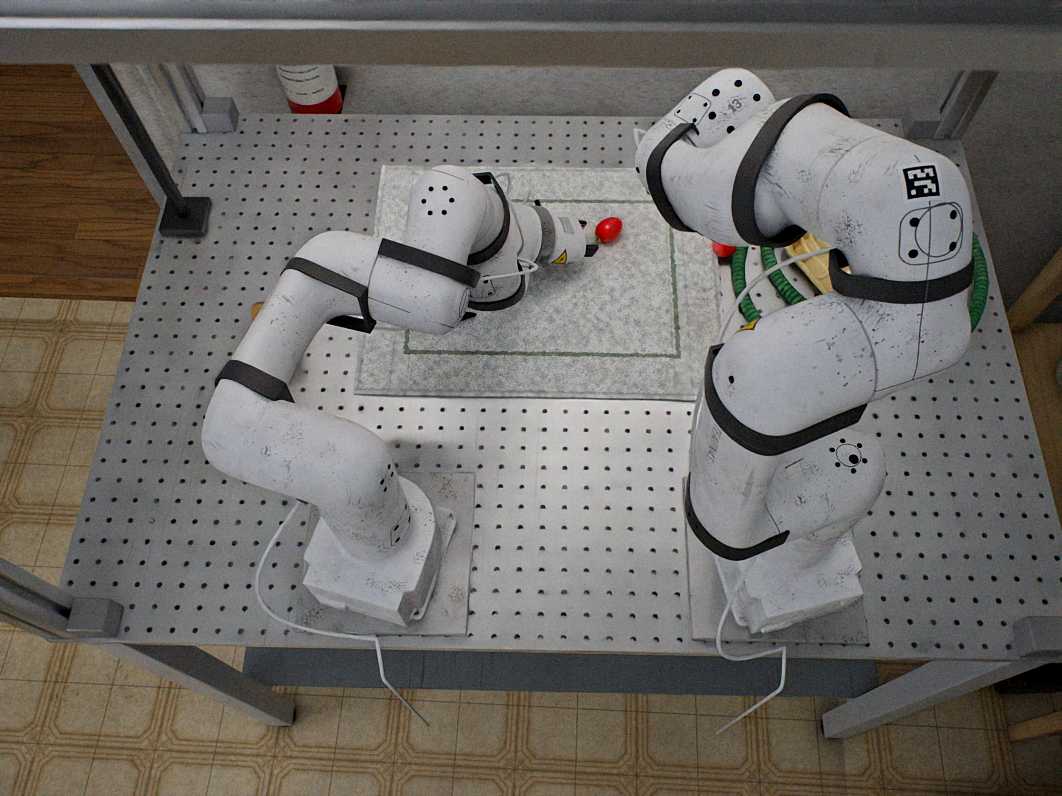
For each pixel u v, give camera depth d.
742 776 1.685
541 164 1.264
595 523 1.019
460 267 0.841
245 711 1.541
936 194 0.523
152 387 1.106
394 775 1.692
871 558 0.997
